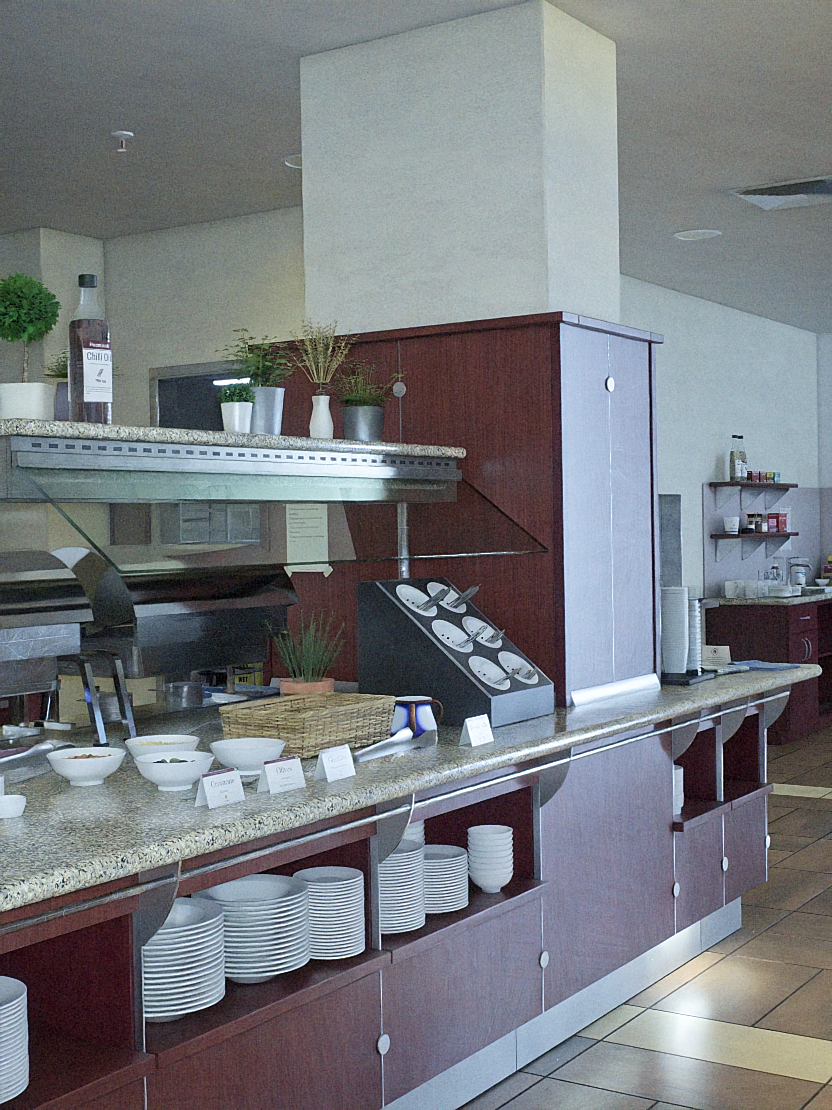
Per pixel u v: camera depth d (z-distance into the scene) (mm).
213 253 6683
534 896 3578
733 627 9202
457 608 3839
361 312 4282
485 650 3682
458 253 4095
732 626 9206
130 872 2220
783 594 9093
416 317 4177
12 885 2035
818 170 5933
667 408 8844
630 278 8426
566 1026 3947
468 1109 3495
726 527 9321
